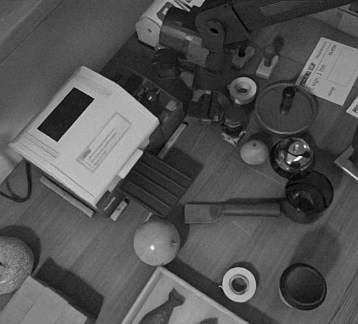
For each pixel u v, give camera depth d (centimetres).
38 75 77.0
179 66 65.2
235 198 72.7
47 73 78.7
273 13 46.9
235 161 75.8
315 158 74.1
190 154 77.6
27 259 68.7
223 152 76.9
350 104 78.0
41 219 75.6
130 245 71.4
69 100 68.0
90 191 65.1
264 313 64.0
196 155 77.3
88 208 74.1
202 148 77.8
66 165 64.1
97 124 66.5
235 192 73.2
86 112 66.6
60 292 67.4
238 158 76.0
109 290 68.5
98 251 71.6
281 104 75.5
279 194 72.0
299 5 44.4
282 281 56.1
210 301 62.2
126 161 67.9
